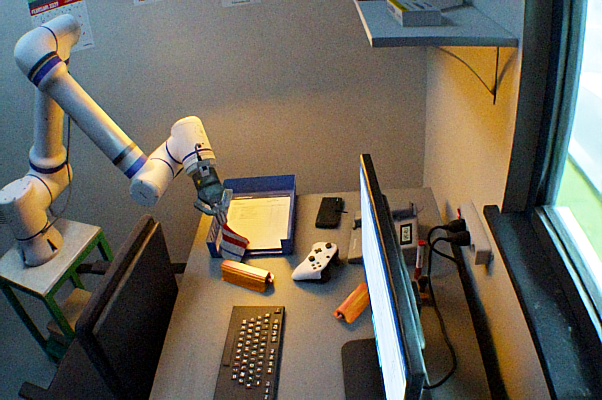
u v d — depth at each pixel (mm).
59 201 2164
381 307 786
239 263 1294
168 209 2174
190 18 1639
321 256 1276
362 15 982
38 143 1419
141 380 1098
